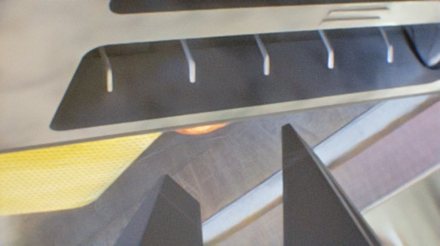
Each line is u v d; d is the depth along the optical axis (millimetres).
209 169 776
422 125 474
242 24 187
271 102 239
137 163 745
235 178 752
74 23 161
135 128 219
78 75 215
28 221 782
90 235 894
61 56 171
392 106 661
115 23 167
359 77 261
